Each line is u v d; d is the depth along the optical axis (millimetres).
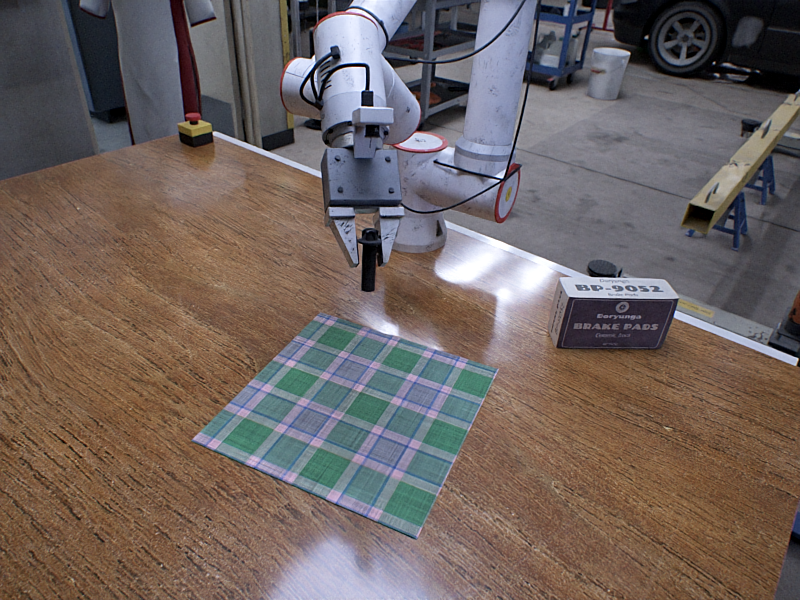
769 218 3123
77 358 879
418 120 804
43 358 876
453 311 1030
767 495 729
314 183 1462
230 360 893
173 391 832
